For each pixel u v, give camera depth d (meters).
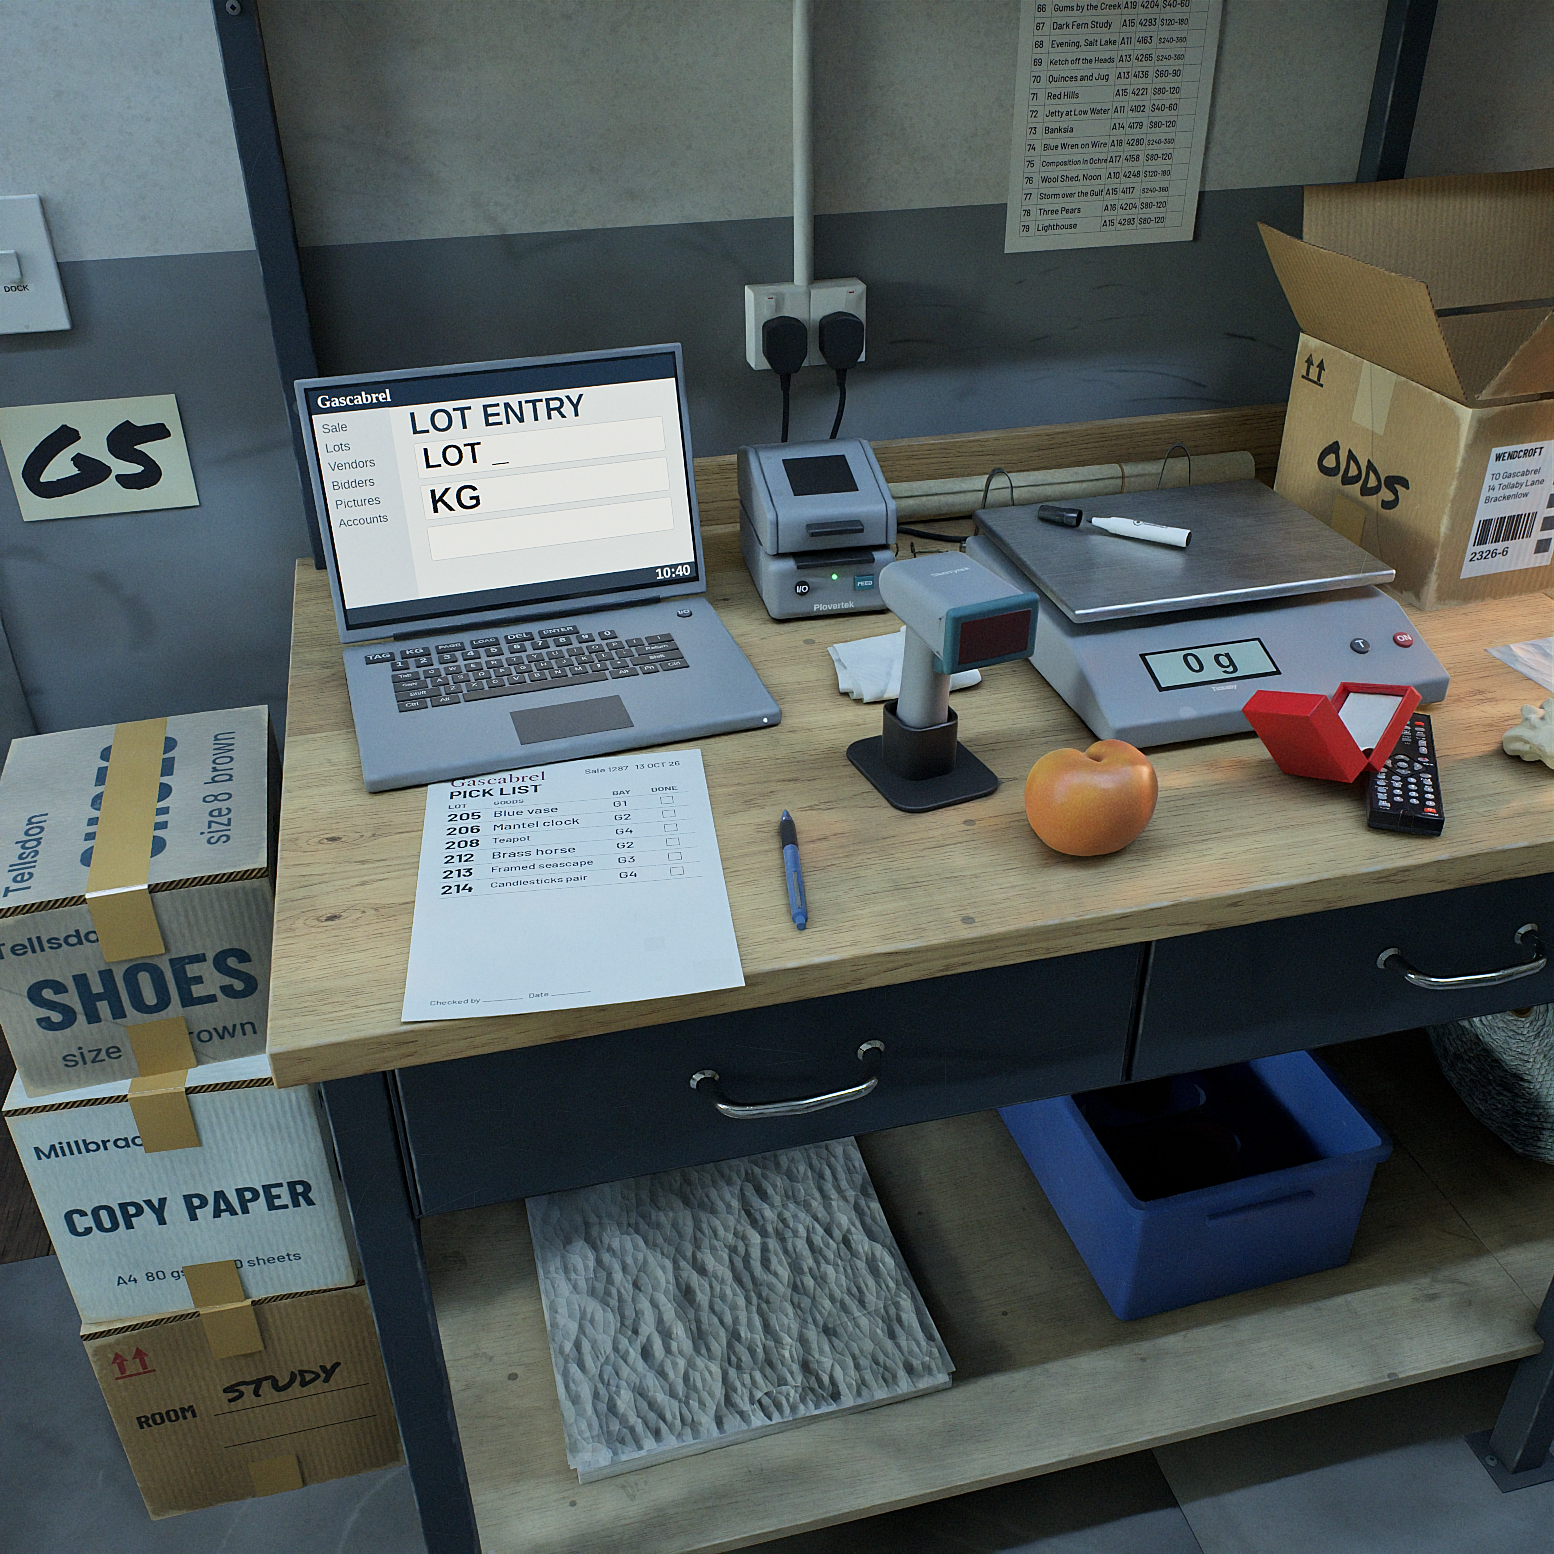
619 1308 1.562
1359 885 1.051
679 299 1.490
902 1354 1.509
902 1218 1.689
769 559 1.362
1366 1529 1.580
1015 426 1.648
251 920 1.293
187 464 1.453
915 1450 1.444
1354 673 1.210
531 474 1.314
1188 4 1.462
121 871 1.266
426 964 0.964
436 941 0.985
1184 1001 1.118
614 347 1.498
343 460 1.266
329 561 1.284
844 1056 1.062
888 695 1.247
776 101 1.418
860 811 1.114
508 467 1.307
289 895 1.031
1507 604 1.405
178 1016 1.323
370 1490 1.628
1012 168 1.501
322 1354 1.537
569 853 1.069
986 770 1.151
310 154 1.345
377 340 1.440
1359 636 1.238
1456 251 1.526
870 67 1.423
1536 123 1.616
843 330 1.486
